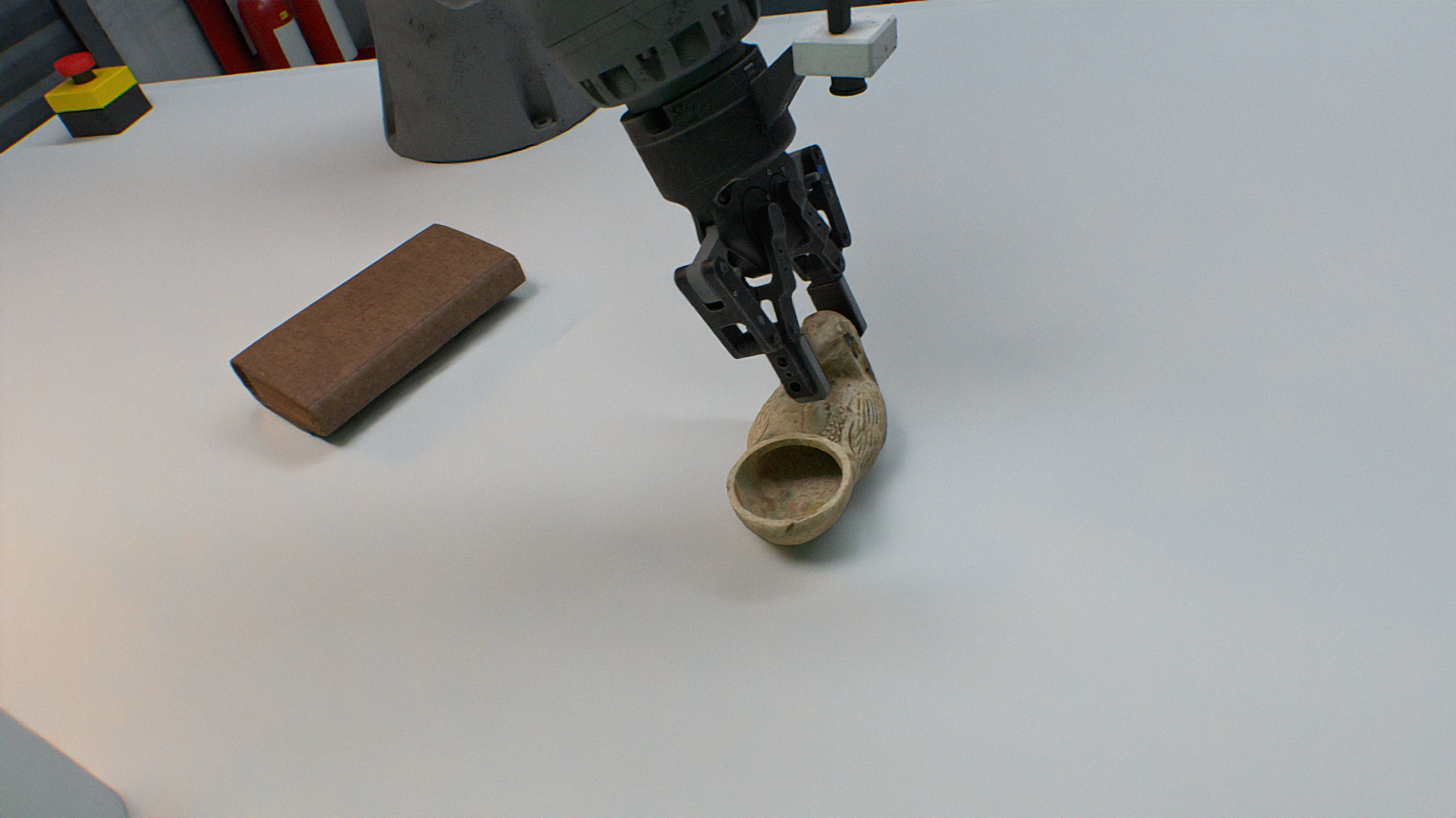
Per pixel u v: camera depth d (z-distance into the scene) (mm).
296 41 2653
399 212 856
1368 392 522
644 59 407
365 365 627
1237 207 665
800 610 478
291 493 602
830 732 427
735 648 468
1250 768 386
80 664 525
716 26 408
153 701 499
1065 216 689
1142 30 889
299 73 1176
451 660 489
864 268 681
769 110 435
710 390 611
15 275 888
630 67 409
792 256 522
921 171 765
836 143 821
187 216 922
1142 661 428
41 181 1046
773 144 444
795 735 429
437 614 512
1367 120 719
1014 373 578
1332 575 444
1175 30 878
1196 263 627
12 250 929
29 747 404
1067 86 832
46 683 519
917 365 597
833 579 489
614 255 746
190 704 494
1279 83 779
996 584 471
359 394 624
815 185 525
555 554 530
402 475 598
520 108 894
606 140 895
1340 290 586
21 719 504
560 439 599
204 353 738
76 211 973
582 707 457
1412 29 810
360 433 635
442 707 469
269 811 441
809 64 406
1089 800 387
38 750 409
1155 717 408
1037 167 743
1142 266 634
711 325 463
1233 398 535
